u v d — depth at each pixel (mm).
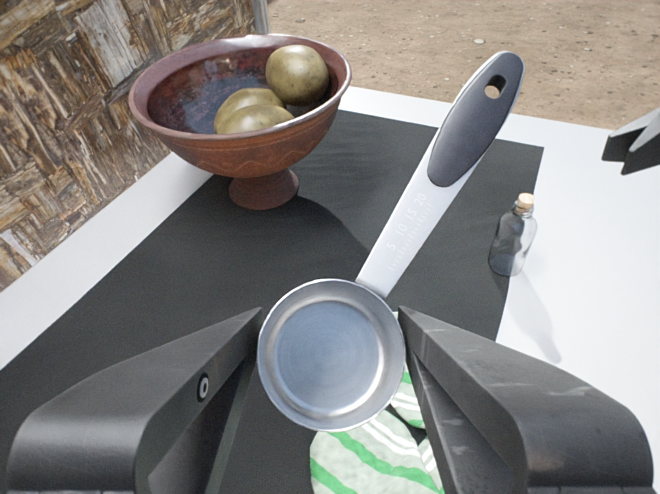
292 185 626
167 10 636
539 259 522
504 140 693
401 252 134
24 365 459
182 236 581
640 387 409
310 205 610
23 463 67
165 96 567
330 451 377
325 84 541
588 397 76
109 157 617
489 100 145
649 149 145
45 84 511
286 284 515
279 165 506
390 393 127
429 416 115
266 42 609
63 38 515
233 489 367
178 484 99
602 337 447
